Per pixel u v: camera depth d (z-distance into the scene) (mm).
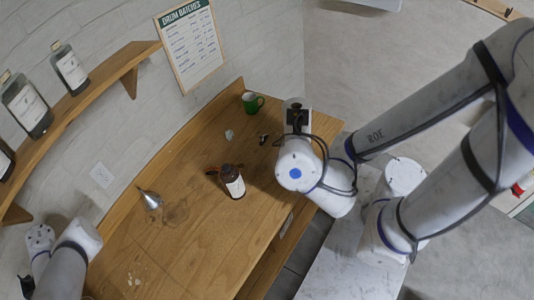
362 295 776
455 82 334
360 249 640
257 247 802
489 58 255
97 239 416
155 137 913
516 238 1542
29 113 299
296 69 1756
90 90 430
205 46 905
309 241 1710
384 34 1274
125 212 878
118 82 637
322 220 1794
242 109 1197
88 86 448
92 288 701
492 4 694
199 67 941
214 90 1119
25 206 433
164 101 873
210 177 971
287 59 1574
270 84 1543
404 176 700
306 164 541
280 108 1183
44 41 316
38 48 308
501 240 1558
